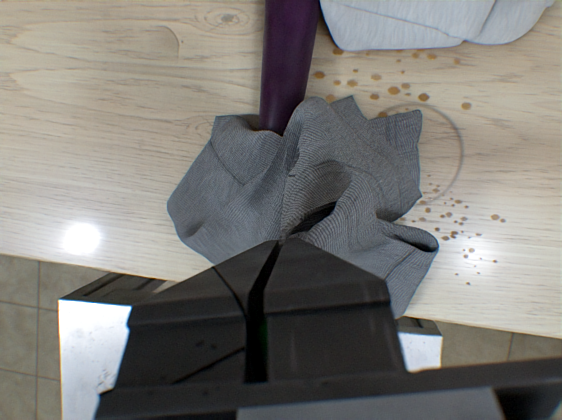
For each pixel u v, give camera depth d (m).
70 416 0.459
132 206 0.387
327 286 0.083
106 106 0.378
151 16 0.363
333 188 0.232
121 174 0.384
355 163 0.274
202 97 0.365
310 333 0.078
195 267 0.385
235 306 0.083
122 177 0.384
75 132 0.385
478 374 0.065
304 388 0.067
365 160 0.292
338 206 0.193
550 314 0.348
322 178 0.232
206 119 0.367
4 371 1.303
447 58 0.335
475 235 0.348
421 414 0.061
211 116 0.366
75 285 1.232
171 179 0.378
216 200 0.358
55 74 0.381
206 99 0.365
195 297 0.086
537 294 0.347
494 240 0.347
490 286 0.352
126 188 0.385
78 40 0.374
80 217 0.395
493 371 0.065
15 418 1.319
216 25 0.356
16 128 0.393
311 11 0.311
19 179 0.399
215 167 0.350
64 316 0.445
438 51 0.335
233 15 0.353
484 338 1.089
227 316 0.081
